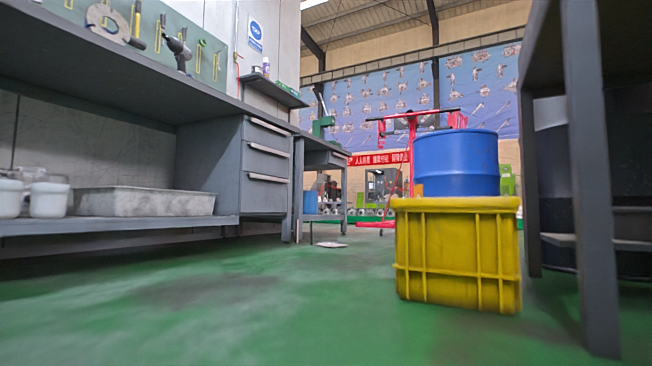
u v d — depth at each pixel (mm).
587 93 508
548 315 668
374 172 12447
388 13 13558
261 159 1840
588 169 499
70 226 979
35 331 550
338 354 475
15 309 667
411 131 2670
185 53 1486
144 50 1837
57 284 889
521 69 1073
